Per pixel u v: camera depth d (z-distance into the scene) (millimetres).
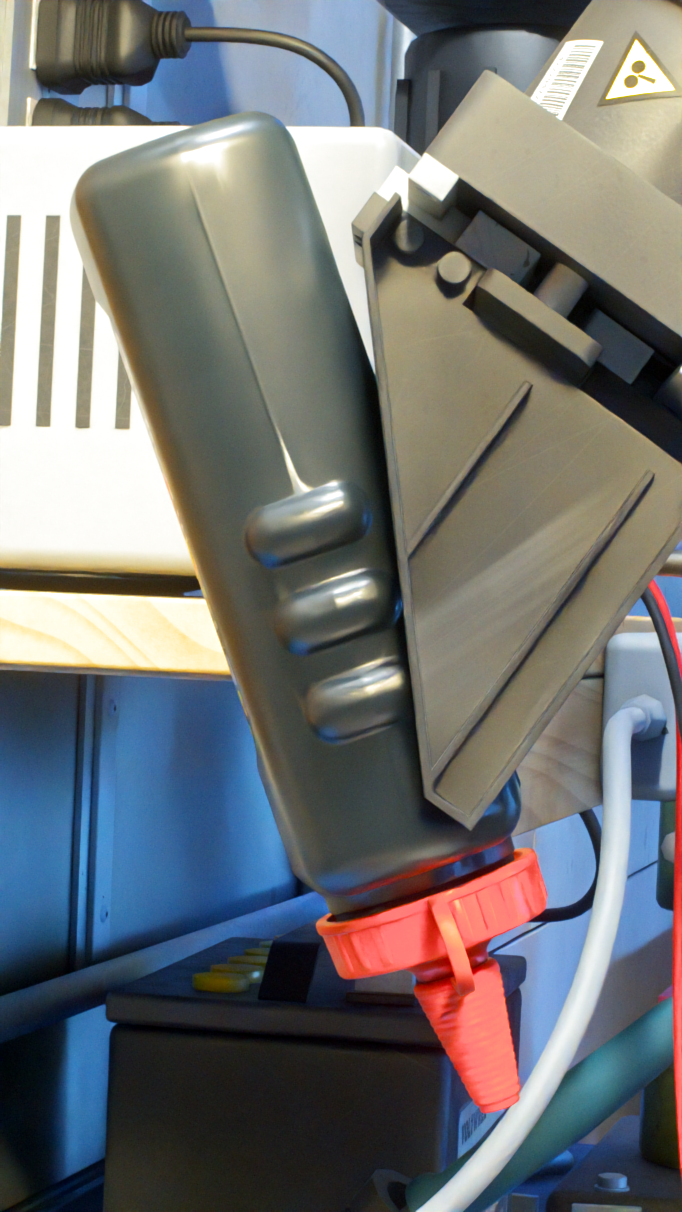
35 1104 1205
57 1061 1230
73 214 513
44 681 1197
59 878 1224
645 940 2958
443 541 497
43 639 746
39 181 764
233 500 501
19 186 765
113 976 1193
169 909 1377
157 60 995
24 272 765
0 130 768
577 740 861
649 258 482
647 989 2991
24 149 765
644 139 504
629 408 511
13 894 1171
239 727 1480
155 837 1351
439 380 497
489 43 1406
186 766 1394
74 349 761
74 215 512
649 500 496
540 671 496
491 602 496
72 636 744
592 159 482
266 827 1538
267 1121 1039
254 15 1450
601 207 482
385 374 487
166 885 1371
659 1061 925
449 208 506
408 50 1453
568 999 756
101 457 760
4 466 765
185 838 1398
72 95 1029
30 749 1184
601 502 496
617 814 795
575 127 509
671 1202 1328
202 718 1417
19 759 1172
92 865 1247
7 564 768
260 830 1527
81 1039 1260
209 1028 1044
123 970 1206
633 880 2854
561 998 2472
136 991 1053
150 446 757
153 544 756
